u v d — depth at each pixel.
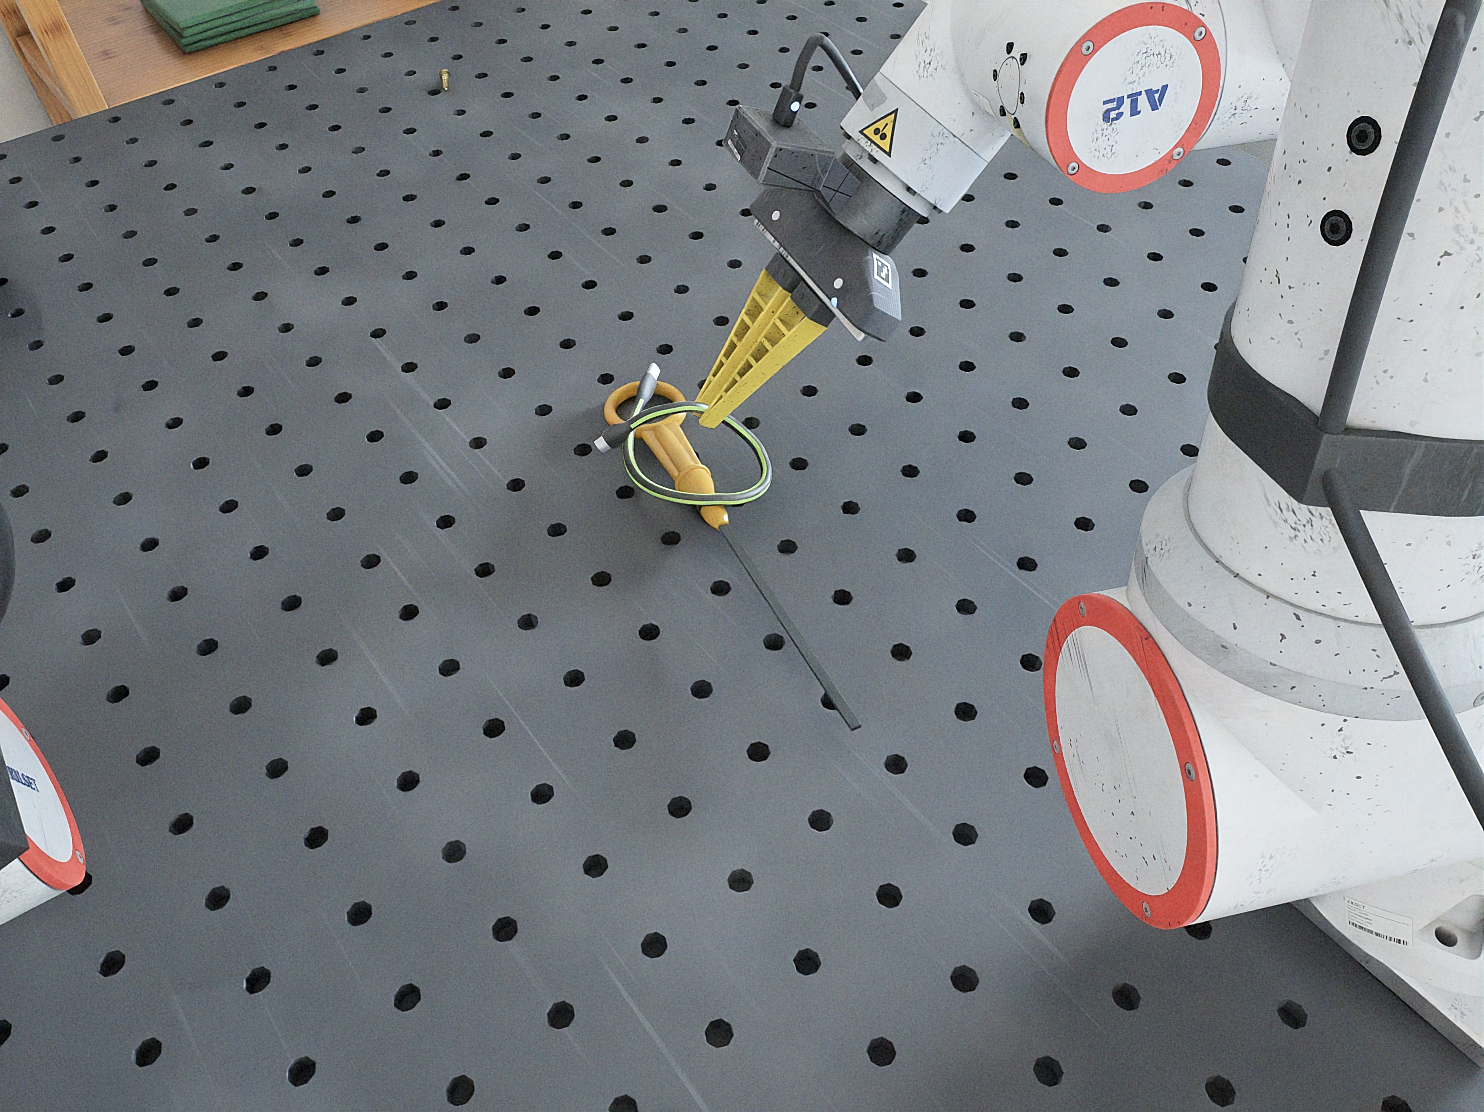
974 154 0.598
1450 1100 0.469
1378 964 0.495
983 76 0.538
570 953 0.518
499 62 1.096
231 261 0.887
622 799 0.570
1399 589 0.294
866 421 0.748
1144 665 0.353
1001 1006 0.498
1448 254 0.240
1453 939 0.473
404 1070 0.487
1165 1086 0.475
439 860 0.550
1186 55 0.474
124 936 0.529
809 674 0.617
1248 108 0.502
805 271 0.643
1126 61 0.470
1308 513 0.293
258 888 0.543
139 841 0.561
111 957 0.528
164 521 0.704
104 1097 0.483
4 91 1.369
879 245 0.629
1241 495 0.309
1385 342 0.257
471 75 1.080
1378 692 0.302
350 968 0.516
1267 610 0.313
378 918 0.532
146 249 0.901
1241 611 0.317
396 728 0.600
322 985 0.512
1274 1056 0.482
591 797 0.571
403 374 0.792
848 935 0.521
